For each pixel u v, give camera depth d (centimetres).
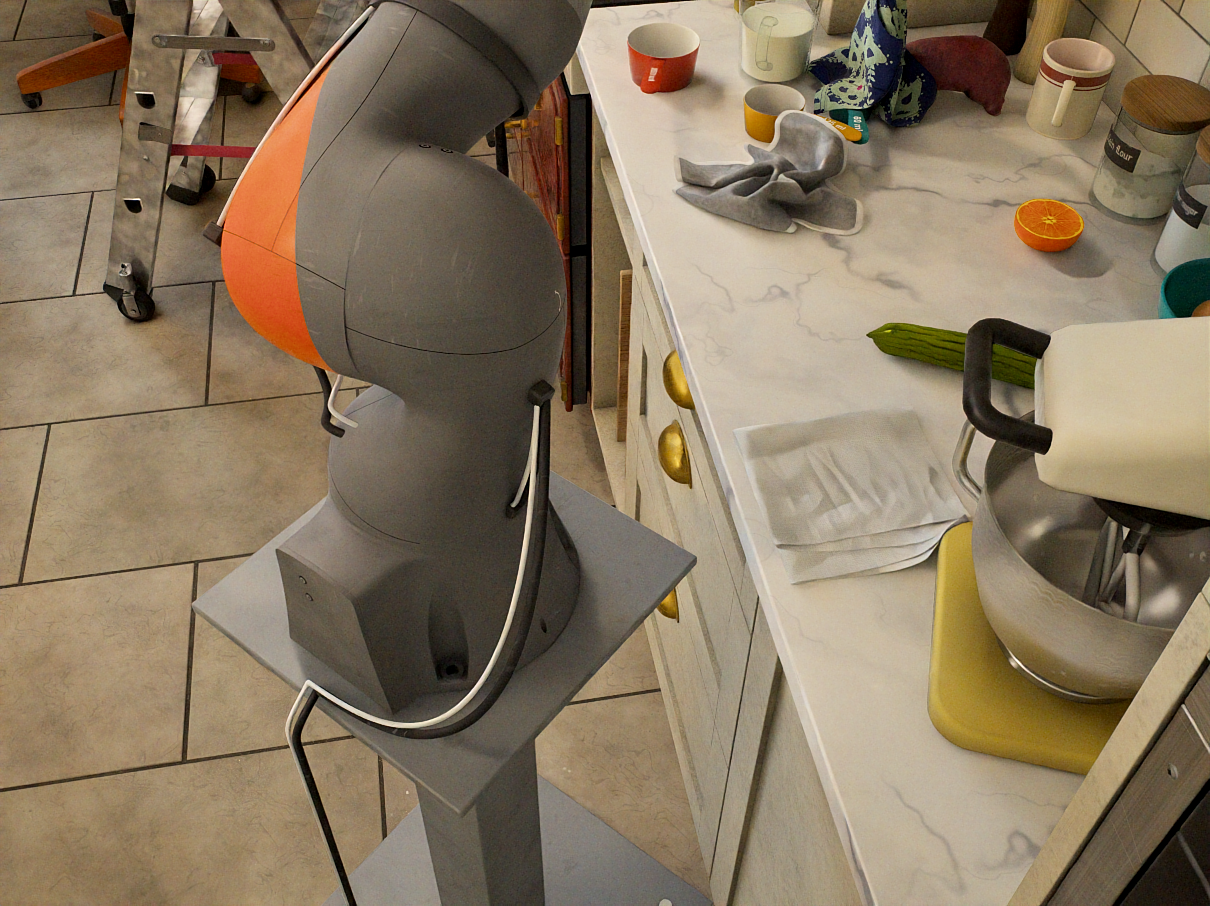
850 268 128.4
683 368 120.9
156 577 213.2
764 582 99.7
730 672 132.5
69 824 181.2
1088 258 129.9
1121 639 76.1
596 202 190.3
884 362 118.2
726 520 125.3
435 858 149.9
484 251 76.8
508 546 97.5
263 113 319.0
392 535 93.3
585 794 185.2
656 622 184.5
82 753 189.3
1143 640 75.5
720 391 115.2
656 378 154.6
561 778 187.0
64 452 233.9
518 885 152.3
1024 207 130.8
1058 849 61.1
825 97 146.4
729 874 147.8
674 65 149.5
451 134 86.5
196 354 253.6
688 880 176.0
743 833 137.9
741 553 122.3
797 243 131.3
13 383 247.1
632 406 176.5
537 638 103.9
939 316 123.1
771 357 118.6
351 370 81.9
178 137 257.5
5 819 181.6
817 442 109.9
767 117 141.8
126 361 252.0
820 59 154.4
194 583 212.6
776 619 97.2
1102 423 71.2
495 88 84.3
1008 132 147.0
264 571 111.2
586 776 187.3
